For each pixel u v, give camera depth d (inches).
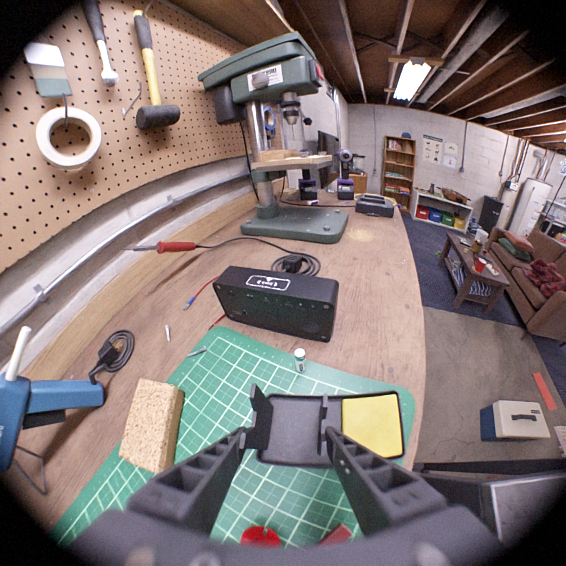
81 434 3.89
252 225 19.95
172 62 7.59
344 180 27.70
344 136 93.68
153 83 7.05
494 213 73.96
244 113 14.57
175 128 12.49
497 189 71.92
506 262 42.06
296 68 8.50
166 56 6.72
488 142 56.81
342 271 13.82
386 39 21.26
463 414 23.09
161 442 4.33
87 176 7.00
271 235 19.22
